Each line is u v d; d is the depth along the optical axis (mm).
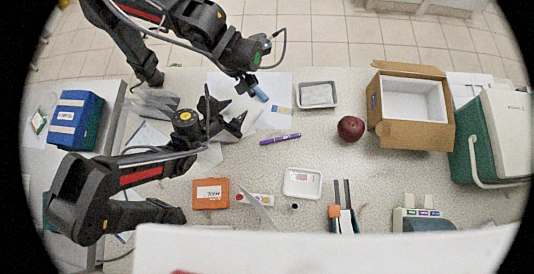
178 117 510
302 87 724
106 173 290
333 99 727
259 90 727
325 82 727
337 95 703
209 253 171
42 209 577
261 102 738
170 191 665
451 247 164
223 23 395
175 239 175
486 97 501
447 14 1852
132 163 332
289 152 687
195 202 619
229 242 173
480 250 161
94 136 674
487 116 498
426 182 645
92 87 739
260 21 1904
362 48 1789
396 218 589
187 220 639
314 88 721
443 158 663
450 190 634
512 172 437
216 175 674
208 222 636
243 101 731
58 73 1862
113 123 714
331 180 658
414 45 1787
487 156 497
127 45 522
